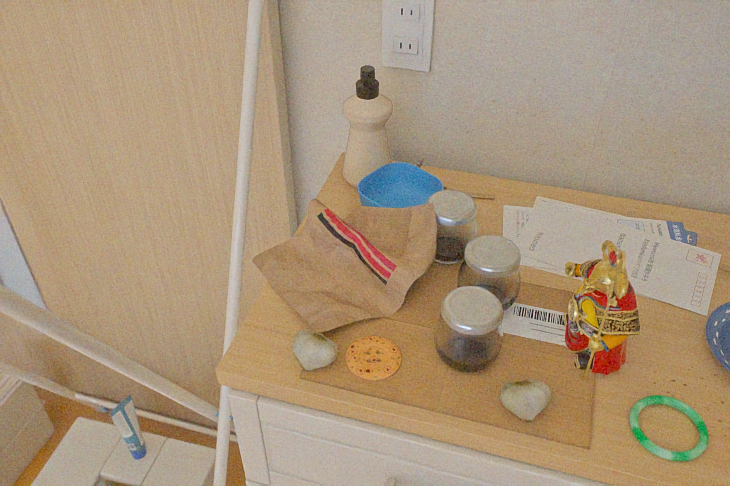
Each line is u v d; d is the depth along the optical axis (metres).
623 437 0.674
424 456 0.714
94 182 1.231
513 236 0.901
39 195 1.299
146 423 1.687
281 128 1.040
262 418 0.759
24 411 1.547
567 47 0.879
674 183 0.956
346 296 0.813
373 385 0.717
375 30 0.941
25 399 1.541
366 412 0.706
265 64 0.970
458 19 0.897
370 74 0.883
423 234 0.814
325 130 1.071
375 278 0.806
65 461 1.364
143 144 1.137
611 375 0.731
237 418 0.775
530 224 0.918
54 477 1.338
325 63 0.996
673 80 0.867
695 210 0.942
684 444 0.668
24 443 1.570
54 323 0.627
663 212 0.939
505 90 0.941
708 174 0.933
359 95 0.900
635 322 0.673
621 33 0.849
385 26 0.927
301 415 0.733
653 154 0.937
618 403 0.704
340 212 0.943
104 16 0.998
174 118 1.082
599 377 0.729
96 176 1.219
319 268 0.856
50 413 1.711
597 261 0.730
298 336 0.717
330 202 0.960
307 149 1.105
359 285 0.824
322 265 0.860
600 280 0.680
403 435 0.710
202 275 1.309
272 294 0.825
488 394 0.707
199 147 1.105
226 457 1.052
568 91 0.916
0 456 1.500
